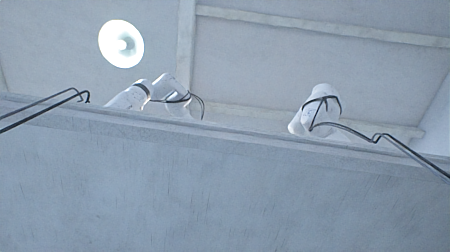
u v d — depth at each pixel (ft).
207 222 2.229
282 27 5.738
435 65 6.045
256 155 1.752
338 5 5.507
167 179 2.022
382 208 2.107
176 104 3.783
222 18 5.682
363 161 1.755
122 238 2.351
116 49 5.708
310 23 5.401
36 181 2.064
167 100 3.767
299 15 5.615
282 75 6.239
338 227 2.220
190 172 1.984
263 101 6.560
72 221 2.264
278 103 6.575
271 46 5.933
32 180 2.060
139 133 1.695
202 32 5.828
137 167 1.975
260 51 5.991
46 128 1.837
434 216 2.130
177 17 5.694
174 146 1.880
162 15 5.682
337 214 2.150
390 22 5.639
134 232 2.310
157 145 1.879
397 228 2.206
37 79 6.432
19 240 2.389
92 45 6.016
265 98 6.522
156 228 2.279
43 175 2.034
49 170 2.010
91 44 6.006
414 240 2.265
